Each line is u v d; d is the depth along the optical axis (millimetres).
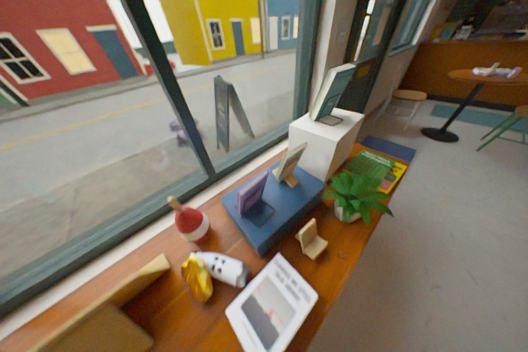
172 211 784
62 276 573
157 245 654
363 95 1814
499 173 1400
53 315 496
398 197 1316
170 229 707
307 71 1014
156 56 467
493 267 885
